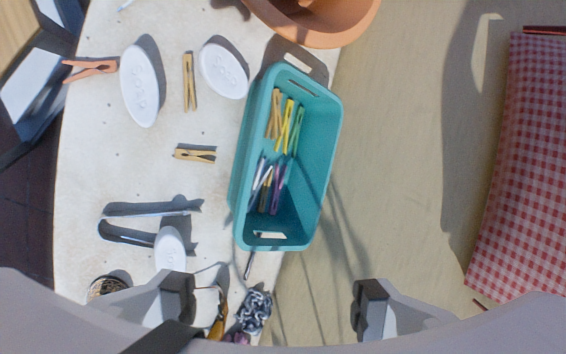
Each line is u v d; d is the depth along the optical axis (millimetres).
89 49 233
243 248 344
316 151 443
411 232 332
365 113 440
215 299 451
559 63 141
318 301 453
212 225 413
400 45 393
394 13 411
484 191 250
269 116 428
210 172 390
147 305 67
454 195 286
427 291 293
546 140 152
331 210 470
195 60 332
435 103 327
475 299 229
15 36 155
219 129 383
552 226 137
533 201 162
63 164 240
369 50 453
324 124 434
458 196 280
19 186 608
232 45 361
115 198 300
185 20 307
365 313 76
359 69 468
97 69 240
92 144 264
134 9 258
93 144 265
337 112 412
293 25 276
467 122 281
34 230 681
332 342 406
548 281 134
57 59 503
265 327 567
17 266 625
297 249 416
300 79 343
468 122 280
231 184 405
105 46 246
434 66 334
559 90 139
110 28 244
